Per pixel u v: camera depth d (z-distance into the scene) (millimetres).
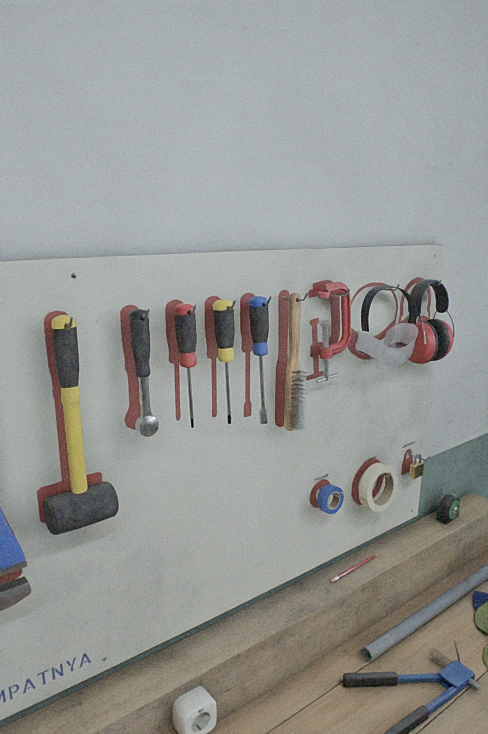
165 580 1005
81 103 762
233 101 907
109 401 863
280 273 1019
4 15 682
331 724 1049
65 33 730
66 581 882
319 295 1051
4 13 681
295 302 1006
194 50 847
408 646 1248
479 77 1292
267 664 1108
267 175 980
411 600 1404
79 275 793
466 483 1658
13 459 789
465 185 1344
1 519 736
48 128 743
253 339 969
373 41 1066
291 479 1153
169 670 1005
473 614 1349
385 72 1102
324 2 976
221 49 874
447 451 1550
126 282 839
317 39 983
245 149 941
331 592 1223
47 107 737
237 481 1062
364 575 1283
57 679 909
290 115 983
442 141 1256
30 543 831
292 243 1047
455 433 1556
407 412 1356
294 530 1192
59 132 753
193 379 951
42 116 735
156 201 862
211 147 900
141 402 852
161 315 887
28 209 750
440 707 1084
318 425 1168
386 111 1127
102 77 772
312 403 1143
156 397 913
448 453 1556
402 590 1367
